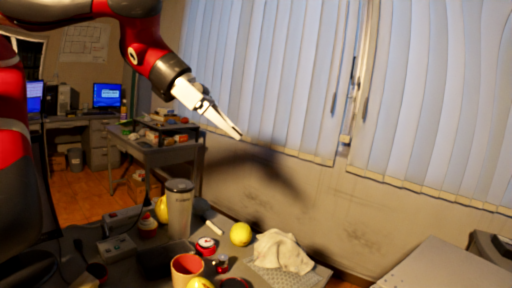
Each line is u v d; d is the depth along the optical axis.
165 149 1.638
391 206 1.275
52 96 1.972
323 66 1.382
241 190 1.963
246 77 1.725
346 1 1.242
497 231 0.835
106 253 0.500
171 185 0.653
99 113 2.487
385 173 1.232
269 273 0.603
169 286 0.492
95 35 2.646
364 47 1.307
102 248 0.513
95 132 2.460
